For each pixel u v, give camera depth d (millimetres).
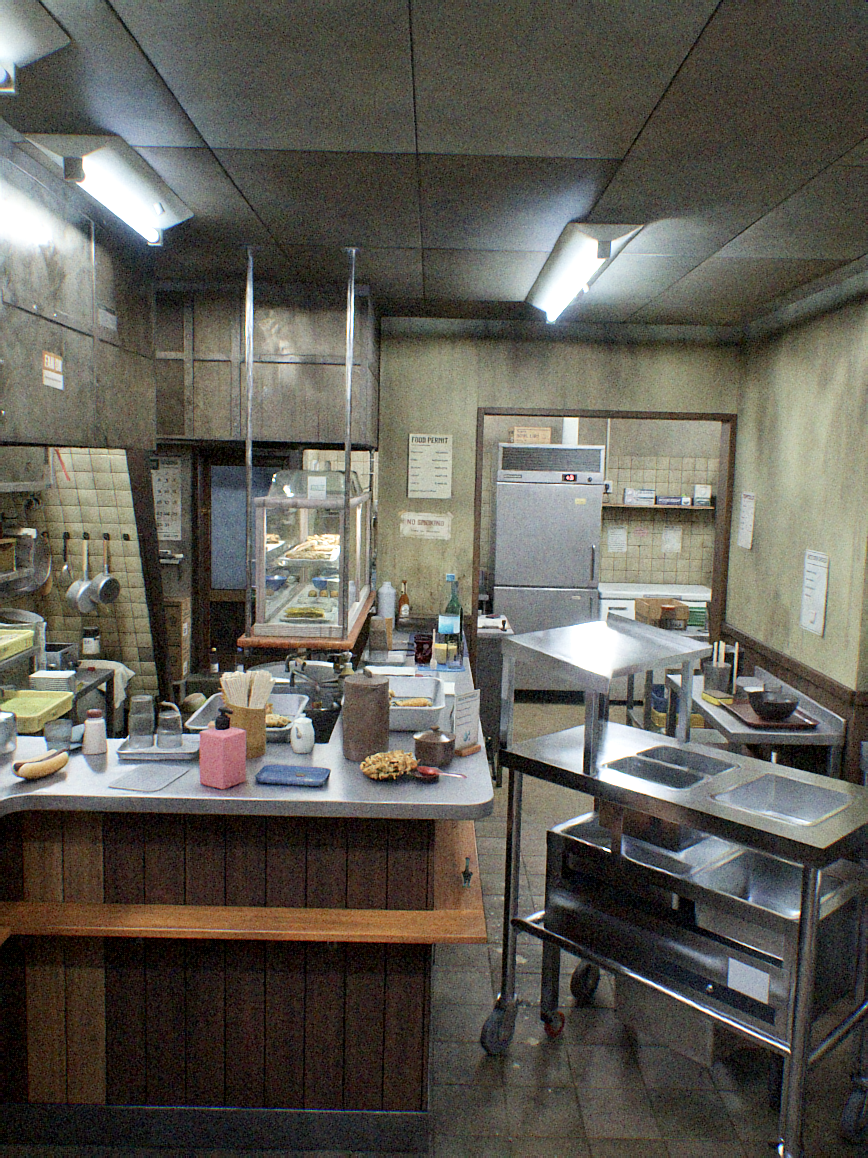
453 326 4391
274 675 4242
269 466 6973
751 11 1406
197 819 2300
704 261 3073
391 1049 2367
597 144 1998
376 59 1607
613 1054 2819
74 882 2315
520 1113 2550
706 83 1670
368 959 2341
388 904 2325
